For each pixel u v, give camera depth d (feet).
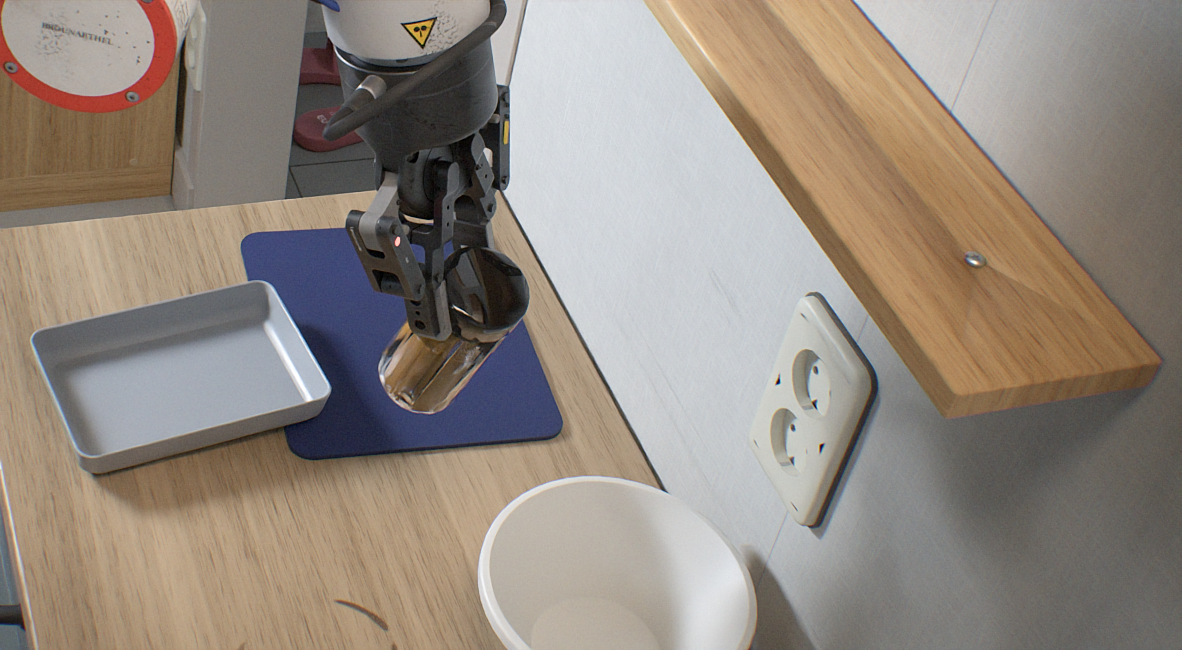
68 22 2.365
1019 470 2.758
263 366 3.990
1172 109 2.381
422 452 3.890
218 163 8.027
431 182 2.944
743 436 3.568
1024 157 2.675
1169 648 2.486
